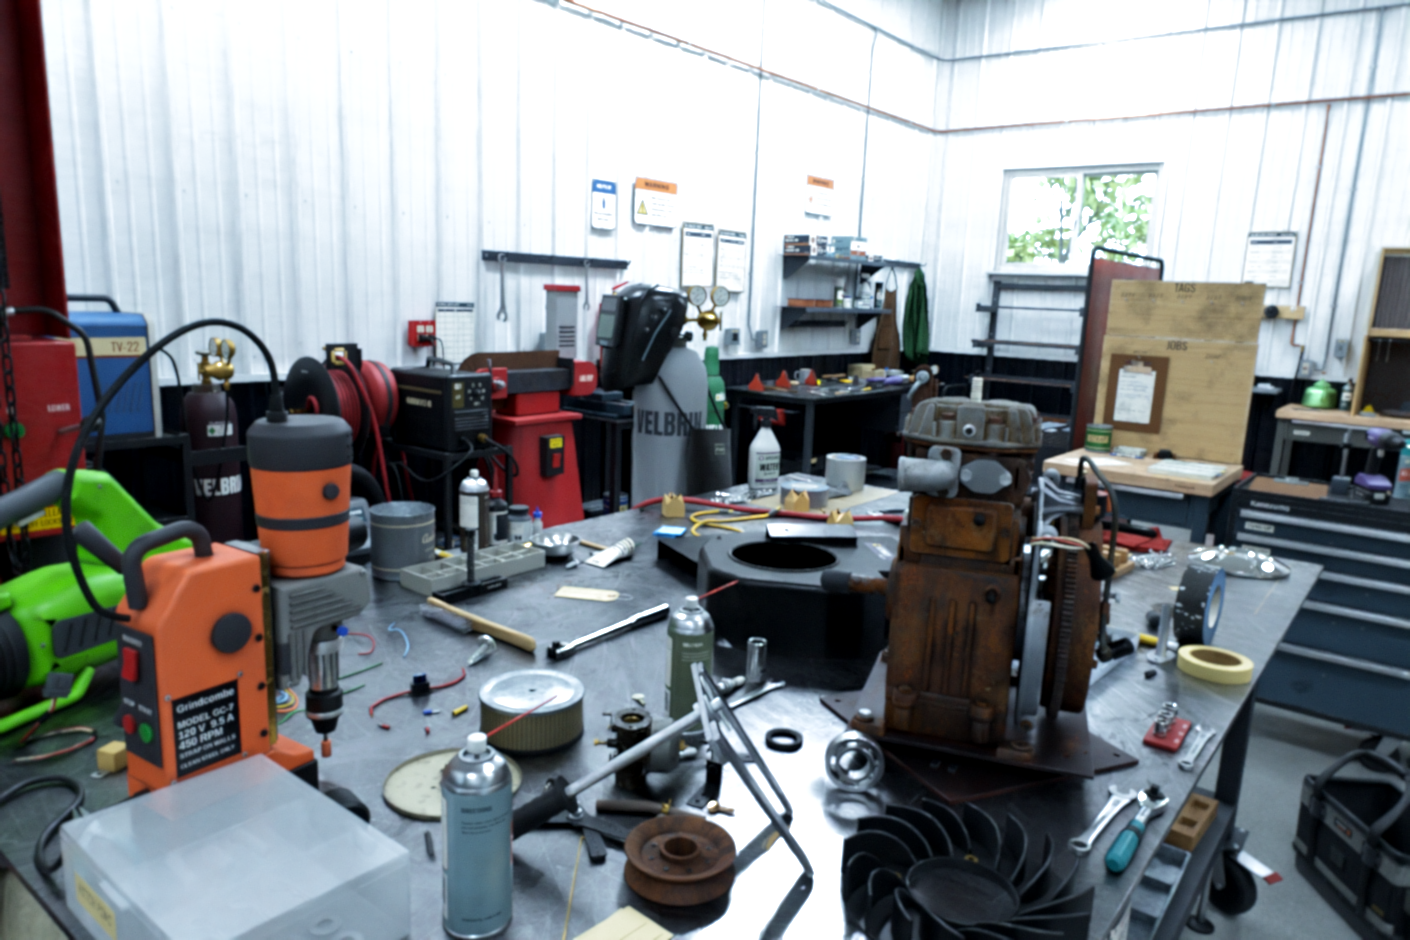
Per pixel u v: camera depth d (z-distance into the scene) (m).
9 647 1.222
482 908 0.865
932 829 1.038
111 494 1.371
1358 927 2.333
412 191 4.147
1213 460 3.839
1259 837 2.760
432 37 4.113
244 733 1.016
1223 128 6.590
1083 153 7.181
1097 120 7.090
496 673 1.467
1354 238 6.209
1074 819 1.117
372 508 1.934
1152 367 3.933
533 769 1.181
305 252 3.814
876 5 6.869
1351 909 2.350
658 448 2.914
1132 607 1.922
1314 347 6.422
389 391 3.816
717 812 1.101
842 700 1.406
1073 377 7.432
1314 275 6.370
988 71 7.546
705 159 5.648
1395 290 5.846
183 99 3.379
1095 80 7.052
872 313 7.200
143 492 3.334
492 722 1.222
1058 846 1.060
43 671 1.269
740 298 6.095
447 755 1.204
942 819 1.058
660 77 5.246
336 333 3.969
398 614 1.707
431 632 1.627
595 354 5.174
